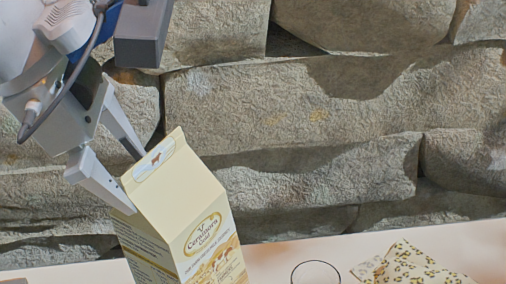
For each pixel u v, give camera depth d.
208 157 1.206
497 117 1.212
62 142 0.742
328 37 1.107
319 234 1.324
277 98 1.144
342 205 1.277
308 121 1.177
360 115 1.190
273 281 1.115
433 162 1.241
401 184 1.264
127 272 1.126
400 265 1.103
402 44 1.112
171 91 1.125
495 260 1.139
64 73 0.735
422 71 1.170
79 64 0.671
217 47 1.087
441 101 1.189
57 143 0.743
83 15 0.680
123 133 0.818
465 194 1.303
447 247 1.155
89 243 1.267
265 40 1.095
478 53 1.161
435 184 1.306
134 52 0.652
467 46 1.156
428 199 1.304
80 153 0.747
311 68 1.138
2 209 1.190
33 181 1.161
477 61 1.162
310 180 1.249
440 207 1.313
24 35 0.693
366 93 1.179
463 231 1.174
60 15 0.682
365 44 1.112
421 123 1.210
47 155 1.148
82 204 1.212
